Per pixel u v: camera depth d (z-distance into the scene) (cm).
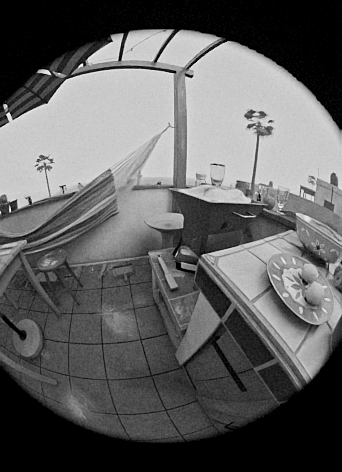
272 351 6.7
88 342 62.6
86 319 80.6
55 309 71.5
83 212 98.4
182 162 115.7
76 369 39.0
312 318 5.6
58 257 81.6
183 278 65.4
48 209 105.5
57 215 86.9
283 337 6.9
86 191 92.3
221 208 39.6
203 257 23.6
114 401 24.5
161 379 44.9
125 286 120.2
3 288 24.5
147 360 57.8
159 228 93.5
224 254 23.9
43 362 29.4
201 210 44.8
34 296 83.1
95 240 140.2
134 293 113.0
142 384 40.7
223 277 18.4
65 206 87.4
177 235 151.3
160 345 68.9
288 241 28.5
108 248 149.7
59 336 58.1
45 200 101.9
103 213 104.8
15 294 71.7
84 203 99.0
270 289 14.6
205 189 54.9
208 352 24.0
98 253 148.2
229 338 17.4
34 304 74.5
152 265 78.8
